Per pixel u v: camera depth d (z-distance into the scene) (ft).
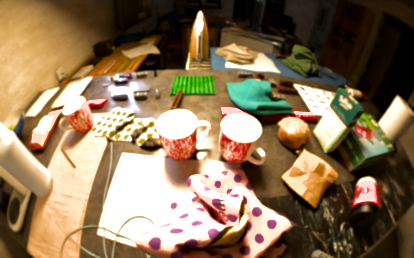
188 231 0.541
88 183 0.960
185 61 7.663
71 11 2.092
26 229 0.497
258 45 4.533
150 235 0.510
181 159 1.130
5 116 0.983
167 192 1.010
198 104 1.642
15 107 1.238
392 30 4.183
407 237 1.587
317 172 0.978
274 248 0.754
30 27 1.025
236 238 0.759
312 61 2.587
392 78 6.486
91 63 3.397
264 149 1.306
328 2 13.318
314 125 1.567
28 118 1.371
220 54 2.797
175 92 1.723
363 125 1.258
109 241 0.724
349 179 1.113
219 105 1.652
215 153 1.251
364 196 0.780
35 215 0.629
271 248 0.758
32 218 0.596
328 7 14.127
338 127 1.117
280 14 13.538
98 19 3.441
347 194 1.010
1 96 0.810
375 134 1.184
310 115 1.578
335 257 0.674
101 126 1.344
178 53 10.149
